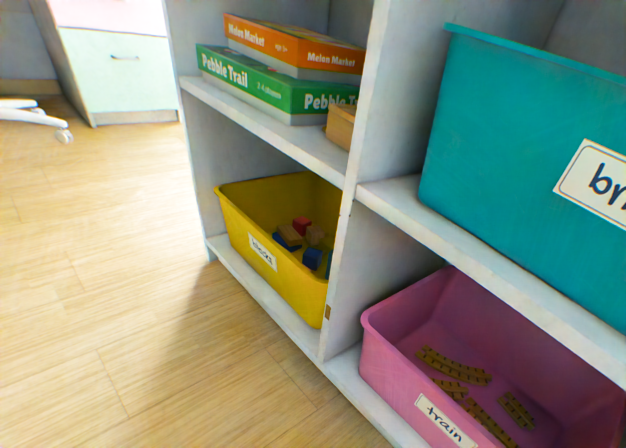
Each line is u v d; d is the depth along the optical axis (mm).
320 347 569
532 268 277
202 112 585
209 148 640
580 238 235
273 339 706
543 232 254
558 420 611
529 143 228
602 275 236
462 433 433
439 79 317
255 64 448
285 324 641
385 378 520
